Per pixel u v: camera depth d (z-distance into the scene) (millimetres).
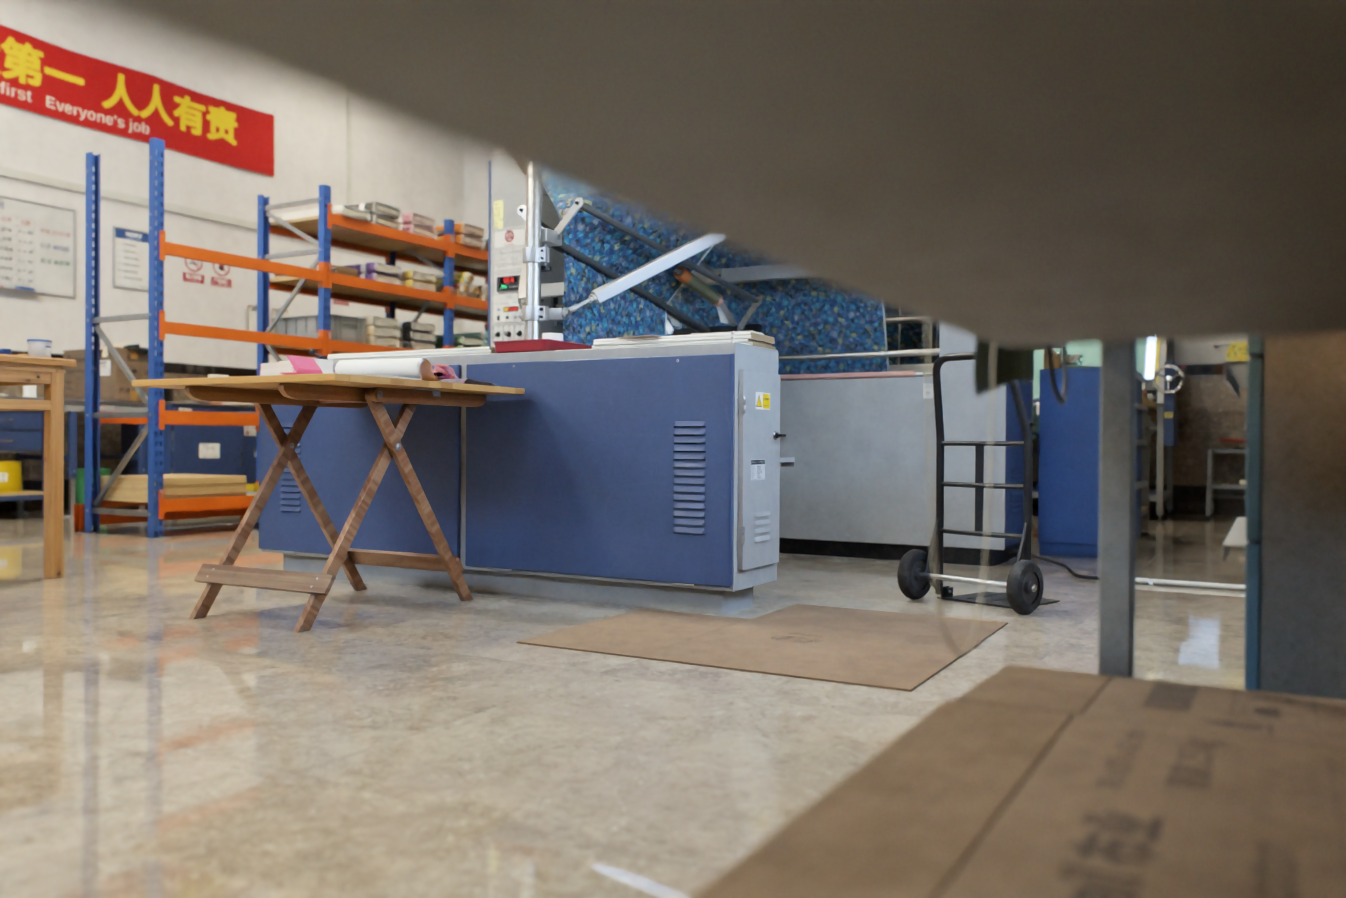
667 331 4943
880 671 2274
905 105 244
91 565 4130
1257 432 1395
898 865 716
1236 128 260
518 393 3243
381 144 9974
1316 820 807
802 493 4697
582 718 1890
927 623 2889
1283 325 682
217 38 206
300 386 2741
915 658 2415
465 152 10985
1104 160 290
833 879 692
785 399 4737
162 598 3285
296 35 205
